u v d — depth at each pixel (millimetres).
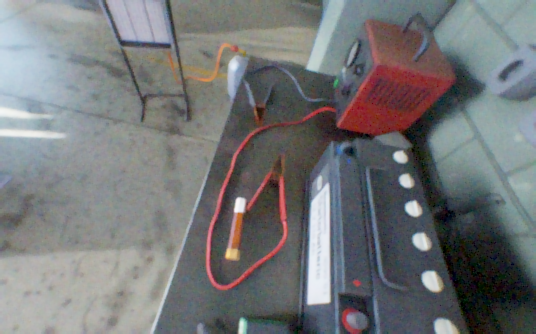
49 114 1580
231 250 427
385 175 389
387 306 274
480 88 559
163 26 1283
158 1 1184
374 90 554
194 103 1865
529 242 408
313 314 350
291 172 576
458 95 615
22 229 1173
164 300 386
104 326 1012
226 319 385
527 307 395
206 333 334
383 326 261
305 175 578
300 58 2513
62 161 1406
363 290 280
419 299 285
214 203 497
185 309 383
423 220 351
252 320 312
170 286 398
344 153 426
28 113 1557
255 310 399
